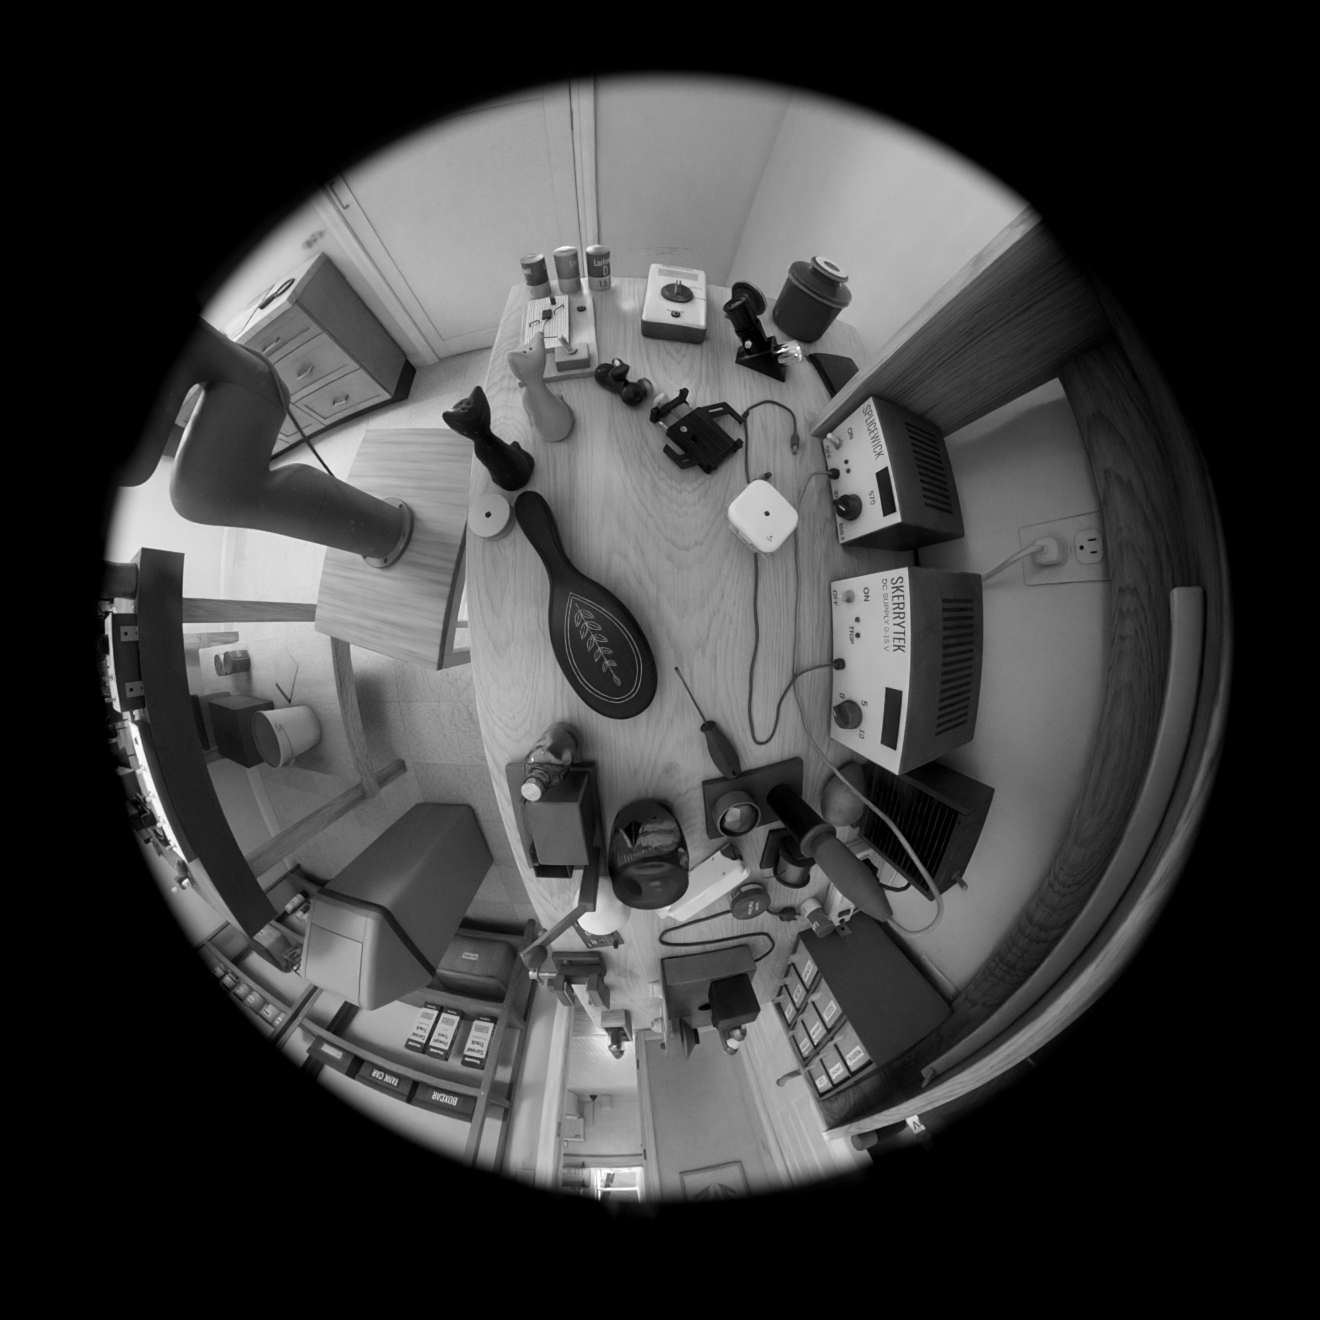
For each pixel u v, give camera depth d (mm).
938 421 210
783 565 291
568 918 171
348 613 328
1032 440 135
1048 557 141
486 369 909
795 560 293
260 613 383
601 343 250
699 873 280
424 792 973
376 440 314
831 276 174
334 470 817
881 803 308
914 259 140
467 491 350
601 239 491
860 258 214
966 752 258
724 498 279
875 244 173
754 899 286
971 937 162
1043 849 125
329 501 193
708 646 284
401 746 952
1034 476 147
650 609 275
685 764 288
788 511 243
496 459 201
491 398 238
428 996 500
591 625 232
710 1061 930
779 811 260
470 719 996
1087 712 114
